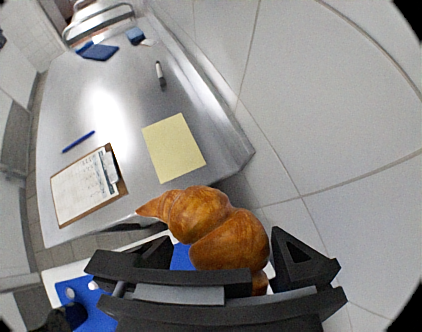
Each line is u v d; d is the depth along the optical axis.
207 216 0.109
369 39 0.060
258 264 0.096
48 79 0.576
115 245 1.132
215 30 0.243
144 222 0.967
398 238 0.078
